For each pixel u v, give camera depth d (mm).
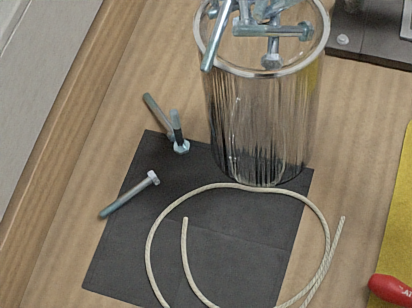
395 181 713
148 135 769
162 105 789
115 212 724
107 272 690
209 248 694
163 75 811
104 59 774
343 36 790
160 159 752
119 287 681
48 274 695
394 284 624
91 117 774
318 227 695
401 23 801
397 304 626
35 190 666
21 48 525
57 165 707
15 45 514
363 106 764
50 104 607
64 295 682
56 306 677
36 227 685
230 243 694
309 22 546
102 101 798
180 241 701
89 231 716
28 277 688
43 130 679
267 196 717
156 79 809
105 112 792
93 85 759
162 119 763
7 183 551
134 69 820
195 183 733
